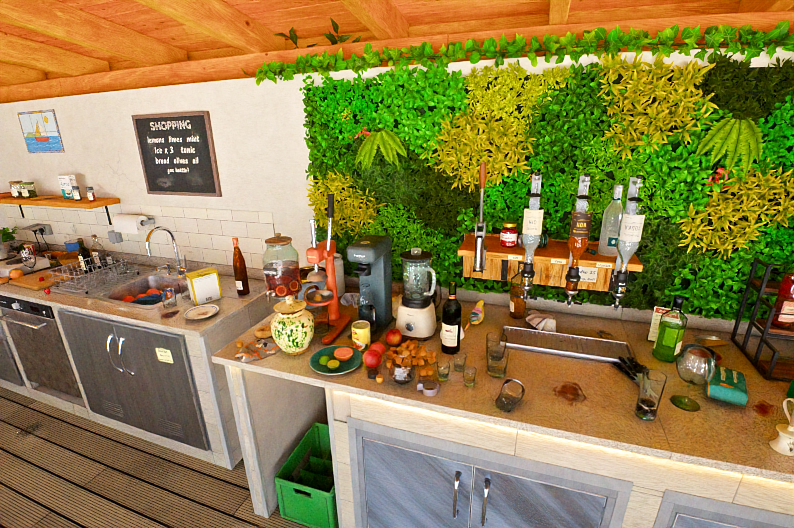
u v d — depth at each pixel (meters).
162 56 2.490
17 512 1.903
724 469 1.034
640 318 1.791
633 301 1.762
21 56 2.398
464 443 1.338
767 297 1.581
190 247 2.621
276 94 2.065
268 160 2.211
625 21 1.601
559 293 1.893
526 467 1.279
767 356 1.498
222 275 2.577
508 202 1.796
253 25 2.128
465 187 1.877
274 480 1.812
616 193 1.516
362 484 1.577
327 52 2.063
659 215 1.617
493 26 2.043
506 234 1.698
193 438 2.161
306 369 1.493
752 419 1.176
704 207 1.578
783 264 1.512
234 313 2.059
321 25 2.195
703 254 1.596
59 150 2.766
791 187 1.437
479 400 1.305
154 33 2.345
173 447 2.305
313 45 2.381
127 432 2.437
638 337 1.667
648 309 1.767
